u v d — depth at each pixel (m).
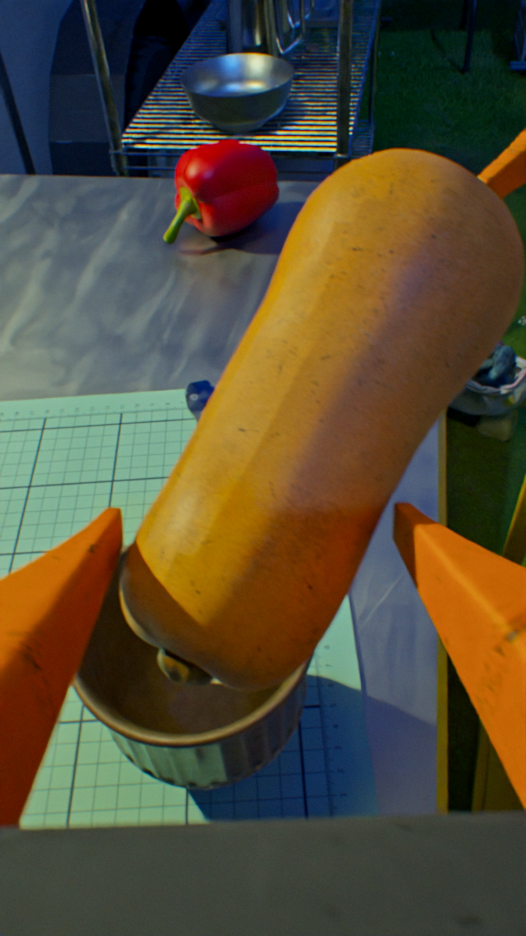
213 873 0.055
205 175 0.573
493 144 2.746
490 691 0.105
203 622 0.145
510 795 1.025
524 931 0.050
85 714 0.343
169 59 1.994
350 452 0.153
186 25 2.087
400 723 0.335
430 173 0.161
